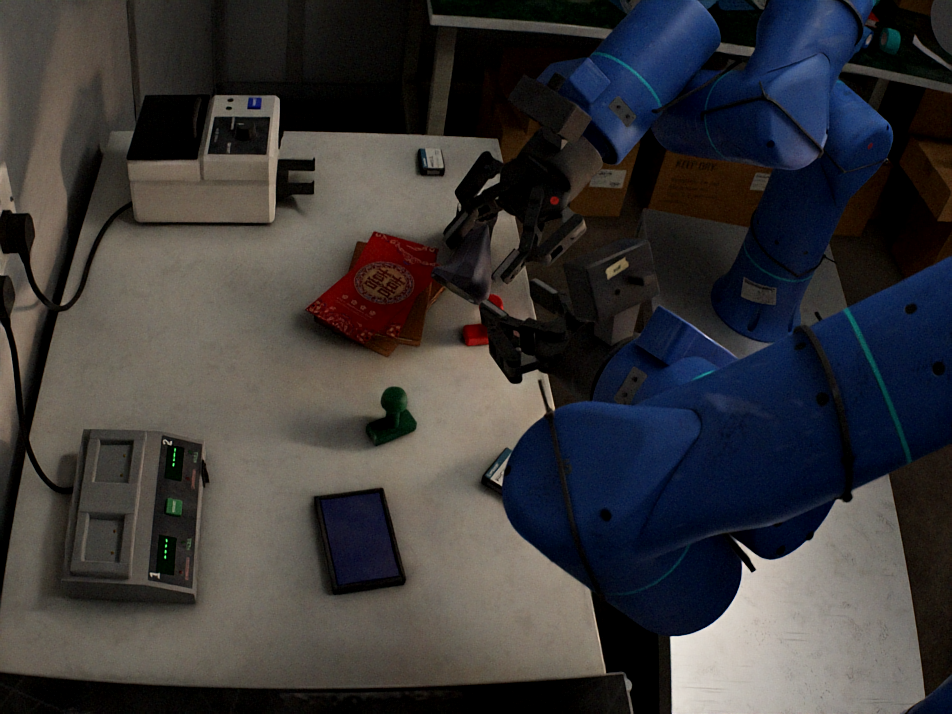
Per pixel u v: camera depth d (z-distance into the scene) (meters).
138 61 1.613
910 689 1.054
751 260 1.396
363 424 1.030
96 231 1.181
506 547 0.948
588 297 0.718
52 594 0.833
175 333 1.081
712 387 0.550
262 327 1.106
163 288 1.127
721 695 1.035
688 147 0.995
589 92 0.907
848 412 0.499
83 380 1.015
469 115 3.064
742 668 1.062
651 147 2.754
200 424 0.999
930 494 2.224
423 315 1.120
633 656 1.573
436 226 1.270
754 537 0.619
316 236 1.226
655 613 0.627
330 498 0.948
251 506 0.939
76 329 1.063
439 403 1.065
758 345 1.445
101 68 1.324
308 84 2.937
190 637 0.831
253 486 0.956
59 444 0.952
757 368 0.538
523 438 0.589
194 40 2.342
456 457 1.017
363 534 0.922
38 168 1.036
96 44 1.274
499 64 2.968
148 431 0.937
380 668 0.840
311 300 1.147
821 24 0.868
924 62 2.170
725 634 1.093
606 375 0.731
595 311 0.718
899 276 2.823
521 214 0.944
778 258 1.354
